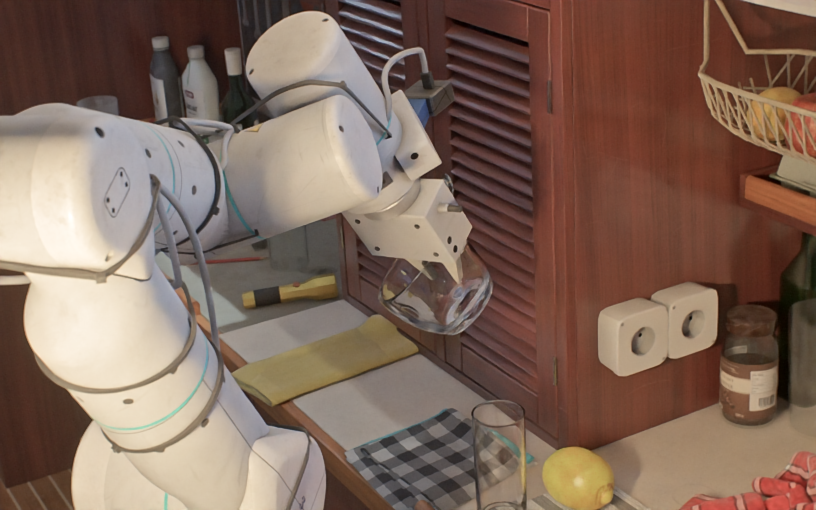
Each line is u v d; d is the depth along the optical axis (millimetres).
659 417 1885
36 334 971
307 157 1227
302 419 1972
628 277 1780
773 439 1840
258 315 2405
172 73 3324
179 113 3363
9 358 3502
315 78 1269
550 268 1752
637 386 1847
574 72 1639
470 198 1908
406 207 1417
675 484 1754
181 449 1063
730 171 1813
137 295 954
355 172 1228
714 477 1764
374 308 2241
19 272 3447
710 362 1903
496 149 1797
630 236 1761
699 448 1831
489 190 1836
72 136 875
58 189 864
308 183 1233
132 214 920
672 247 1802
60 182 864
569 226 1706
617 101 1684
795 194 1739
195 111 3256
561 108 1648
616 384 1826
